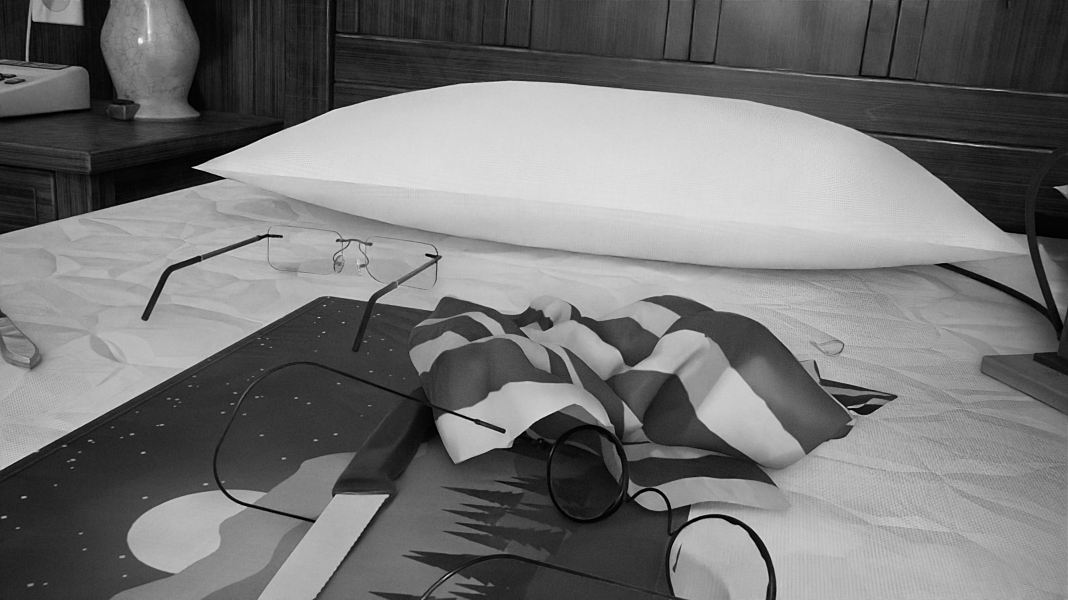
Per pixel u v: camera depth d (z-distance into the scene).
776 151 0.752
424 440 0.444
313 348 0.551
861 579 0.359
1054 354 0.596
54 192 1.008
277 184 0.774
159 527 0.356
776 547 0.377
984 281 0.826
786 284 0.779
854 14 1.102
